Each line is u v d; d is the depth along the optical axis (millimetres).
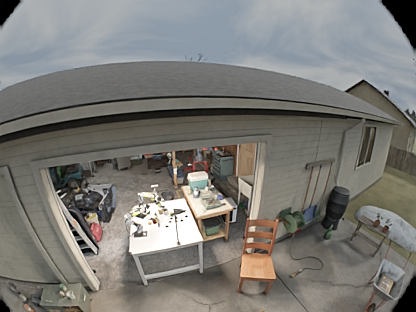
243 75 2975
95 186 4770
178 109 1336
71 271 1791
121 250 2918
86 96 1221
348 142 3022
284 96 1790
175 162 5162
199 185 3540
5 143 1095
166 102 1184
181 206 3051
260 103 1447
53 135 1307
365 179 4194
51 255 1623
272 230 2873
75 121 1087
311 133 2441
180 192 5186
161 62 4144
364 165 3749
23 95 1495
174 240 2233
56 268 1666
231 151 5543
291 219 2524
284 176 2503
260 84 2279
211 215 2780
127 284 2225
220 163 5351
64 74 2791
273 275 1936
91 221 3354
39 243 1486
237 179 5159
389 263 1396
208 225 3057
